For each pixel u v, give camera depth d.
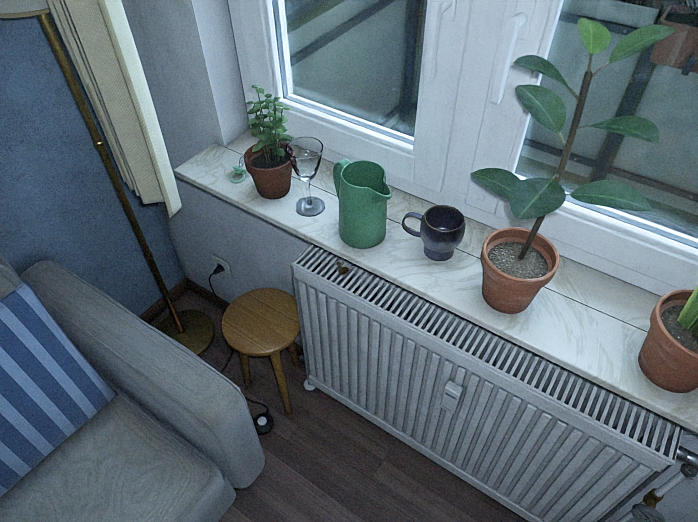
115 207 1.694
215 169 1.298
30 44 1.271
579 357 0.909
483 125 0.967
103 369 1.439
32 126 1.358
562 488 1.221
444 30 0.894
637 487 1.071
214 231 1.722
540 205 0.721
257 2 1.098
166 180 1.136
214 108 1.288
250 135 1.401
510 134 0.946
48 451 1.221
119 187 1.449
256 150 1.131
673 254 0.911
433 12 0.824
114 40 0.908
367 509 1.566
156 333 1.312
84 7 0.906
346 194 1.009
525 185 0.755
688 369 0.792
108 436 1.296
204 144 1.419
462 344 1.185
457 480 1.621
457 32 0.882
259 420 1.731
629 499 1.085
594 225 0.965
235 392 1.205
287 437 1.725
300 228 1.146
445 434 1.379
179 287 2.122
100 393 1.298
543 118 0.773
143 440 1.289
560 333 0.944
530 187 0.753
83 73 1.039
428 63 0.881
